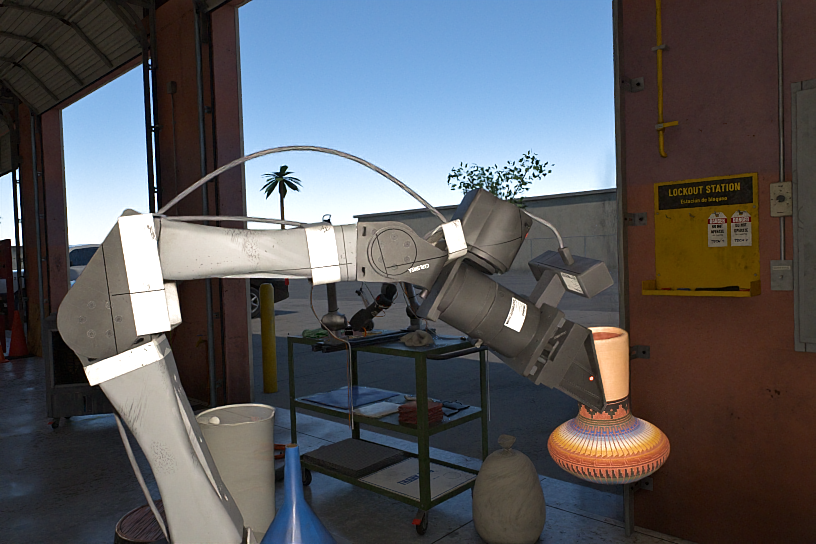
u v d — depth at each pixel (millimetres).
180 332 5961
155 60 5985
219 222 5351
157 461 503
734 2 2462
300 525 733
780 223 2361
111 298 487
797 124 2218
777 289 2363
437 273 558
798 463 2379
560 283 601
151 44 6031
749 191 2449
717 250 2542
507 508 2623
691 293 2478
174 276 507
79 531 2985
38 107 8483
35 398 6065
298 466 749
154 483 3604
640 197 2762
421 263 552
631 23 2755
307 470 3474
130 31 5988
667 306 2701
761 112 2413
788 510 2410
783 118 2350
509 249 580
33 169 8599
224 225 5372
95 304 484
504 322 577
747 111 2447
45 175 8660
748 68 2437
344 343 2870
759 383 2461
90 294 483
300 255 530
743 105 2456
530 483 2665
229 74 5415
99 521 3094
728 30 2481
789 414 2393
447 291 570
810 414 2344
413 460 3413
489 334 582
